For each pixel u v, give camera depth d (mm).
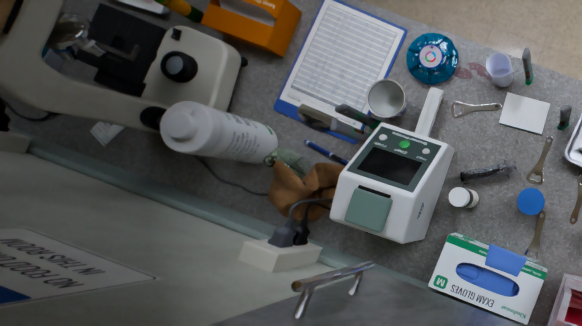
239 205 783
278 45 773
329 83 789
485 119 789
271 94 793
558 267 775
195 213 708
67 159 716
